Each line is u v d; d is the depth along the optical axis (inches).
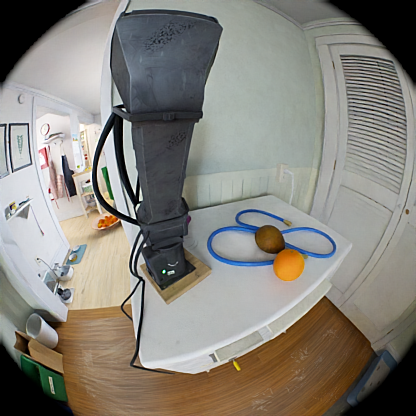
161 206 7.16
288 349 24.73
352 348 15.62
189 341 7.73
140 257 15.21
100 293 40.68
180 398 14.80
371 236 22.16
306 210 42.69
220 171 26.79
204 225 20.80
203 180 26.19
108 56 9.62
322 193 35.14
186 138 4.36
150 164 4.66
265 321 8.80
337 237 16.33
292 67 20.42
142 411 8.70
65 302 31.84
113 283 45.79
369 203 21.93
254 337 7.94
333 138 26.82
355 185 25.00
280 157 30.82
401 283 10.41
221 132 23.45
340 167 28.10
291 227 19.47
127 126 17.44
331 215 34.56
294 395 11.28
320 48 13.96
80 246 62.50
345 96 18.09
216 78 18.35
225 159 26.08
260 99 22.70
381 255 18.64
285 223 19.92
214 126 22.52
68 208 89.05
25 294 15.86
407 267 9.62
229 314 9.64
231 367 23.10
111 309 35.93
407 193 10.46
